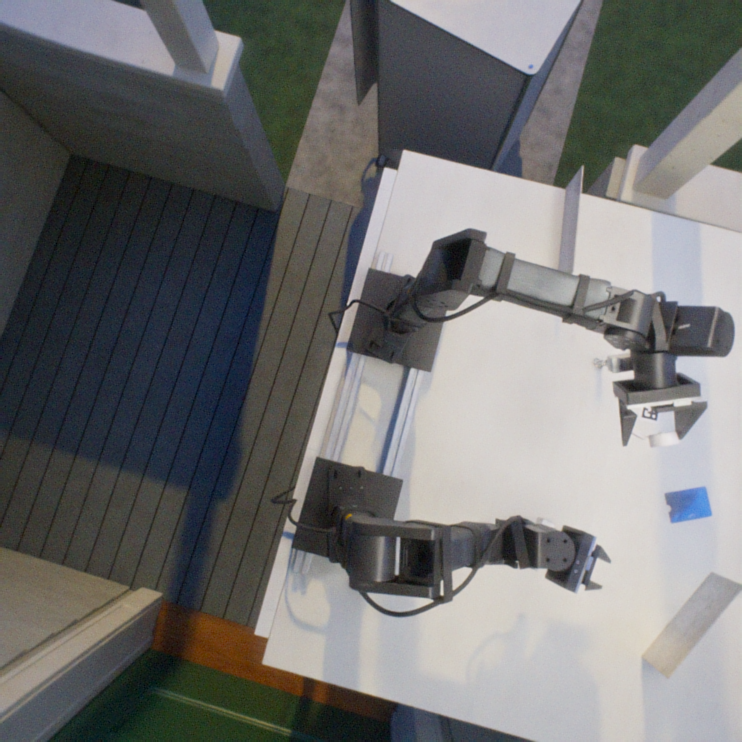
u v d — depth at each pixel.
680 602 1.146
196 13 1.255
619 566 1.155
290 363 2.105
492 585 1.151
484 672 1.130
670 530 1.164
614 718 1.119
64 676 1.392
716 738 1.116
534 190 1.256
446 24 1.322
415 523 0.763
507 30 1.320
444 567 0.731
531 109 2.022
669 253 1.238
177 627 1.988
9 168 1.913
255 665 1.972
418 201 1.254
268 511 2.037
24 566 1.915
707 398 1.198
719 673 1.130
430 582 0.726
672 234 1.243
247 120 1.645
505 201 1.253
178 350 2.111
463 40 1.319
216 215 2.177
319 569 1.155
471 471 1.179
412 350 1.175
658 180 1.279
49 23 1.408
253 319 2.126
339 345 1.216
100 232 2.168
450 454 1.184
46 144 2.048
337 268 2.150
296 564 1.127
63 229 2.171
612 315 0.733
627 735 1.116
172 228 2.170
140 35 1.405
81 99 1.694
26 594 1.710
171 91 1.501
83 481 2.051
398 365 1.208
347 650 1.136
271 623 1.145
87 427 2.076
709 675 1.129
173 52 1.340
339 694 1.960
